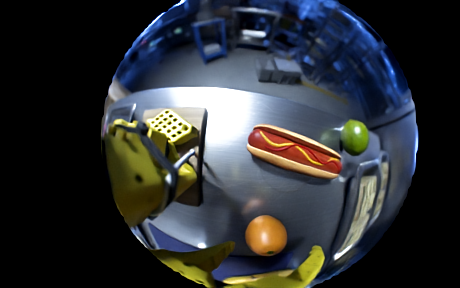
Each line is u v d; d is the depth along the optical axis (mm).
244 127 126
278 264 76
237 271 61
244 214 100
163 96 113
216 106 126
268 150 95
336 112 1419
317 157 98
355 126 112
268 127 98
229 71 1218
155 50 963
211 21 547
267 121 133
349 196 116
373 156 175
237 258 74
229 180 107
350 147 119
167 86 999
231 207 100
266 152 91
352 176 141
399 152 107
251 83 1221
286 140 100
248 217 100
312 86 1445
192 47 1283
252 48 1459
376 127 253
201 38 1306
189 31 959
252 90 1195
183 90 122
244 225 96
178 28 733
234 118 126
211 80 1134
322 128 149
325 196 122
